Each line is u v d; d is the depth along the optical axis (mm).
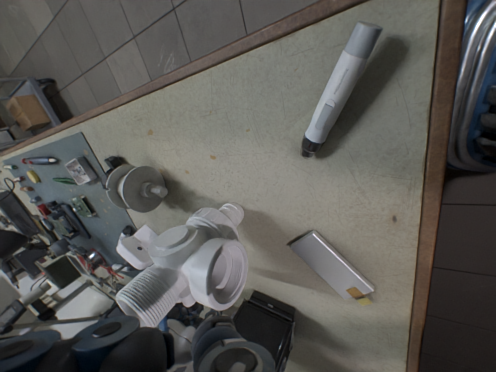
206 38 980
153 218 413
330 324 305
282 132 202
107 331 75
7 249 510
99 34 1284
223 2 875
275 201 246
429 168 160
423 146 155
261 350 79
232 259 210
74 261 927
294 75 174
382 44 140
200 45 1010
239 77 197
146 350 69
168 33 1060
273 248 287
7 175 837
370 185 186
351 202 202
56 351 67
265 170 233
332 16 146
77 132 397
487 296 922
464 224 836
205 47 1003
